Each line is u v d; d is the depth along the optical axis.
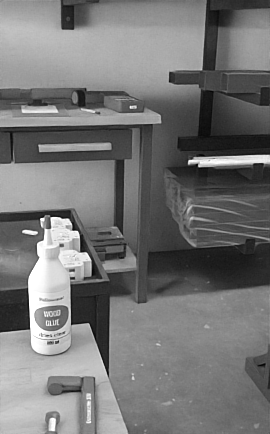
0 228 1.397
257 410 1.960
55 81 2.816
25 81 2.780
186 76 2.652
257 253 3.298
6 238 1.335
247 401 2.005
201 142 2.821
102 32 2.793
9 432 0.740
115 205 3.015
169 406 1.969
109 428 0.752
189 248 3.338
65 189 3.021
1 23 2.663
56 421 0.745
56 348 0.906
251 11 2.945
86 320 1.105
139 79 2.919
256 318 2.571
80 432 0.743
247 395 2.037
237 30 2.961
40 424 0.756
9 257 1.230
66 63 2.800
